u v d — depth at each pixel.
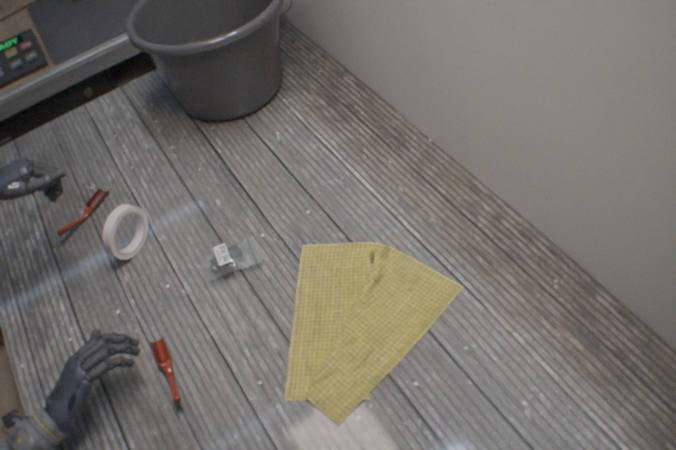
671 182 0.805
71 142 1.549
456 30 1.071
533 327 1.029
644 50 0.738
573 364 0.975
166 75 1.410
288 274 1.177
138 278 1.225
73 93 1.780
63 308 1.204
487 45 1.016
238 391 1.034
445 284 1.109
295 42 1.679
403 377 1.007
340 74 1.555
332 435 0.961
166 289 1.197
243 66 1.378
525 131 1.042
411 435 0.943
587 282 1.067
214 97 1.420
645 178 0.845
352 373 1.022
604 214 0.963
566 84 0.895
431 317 1.070
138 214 1.248
